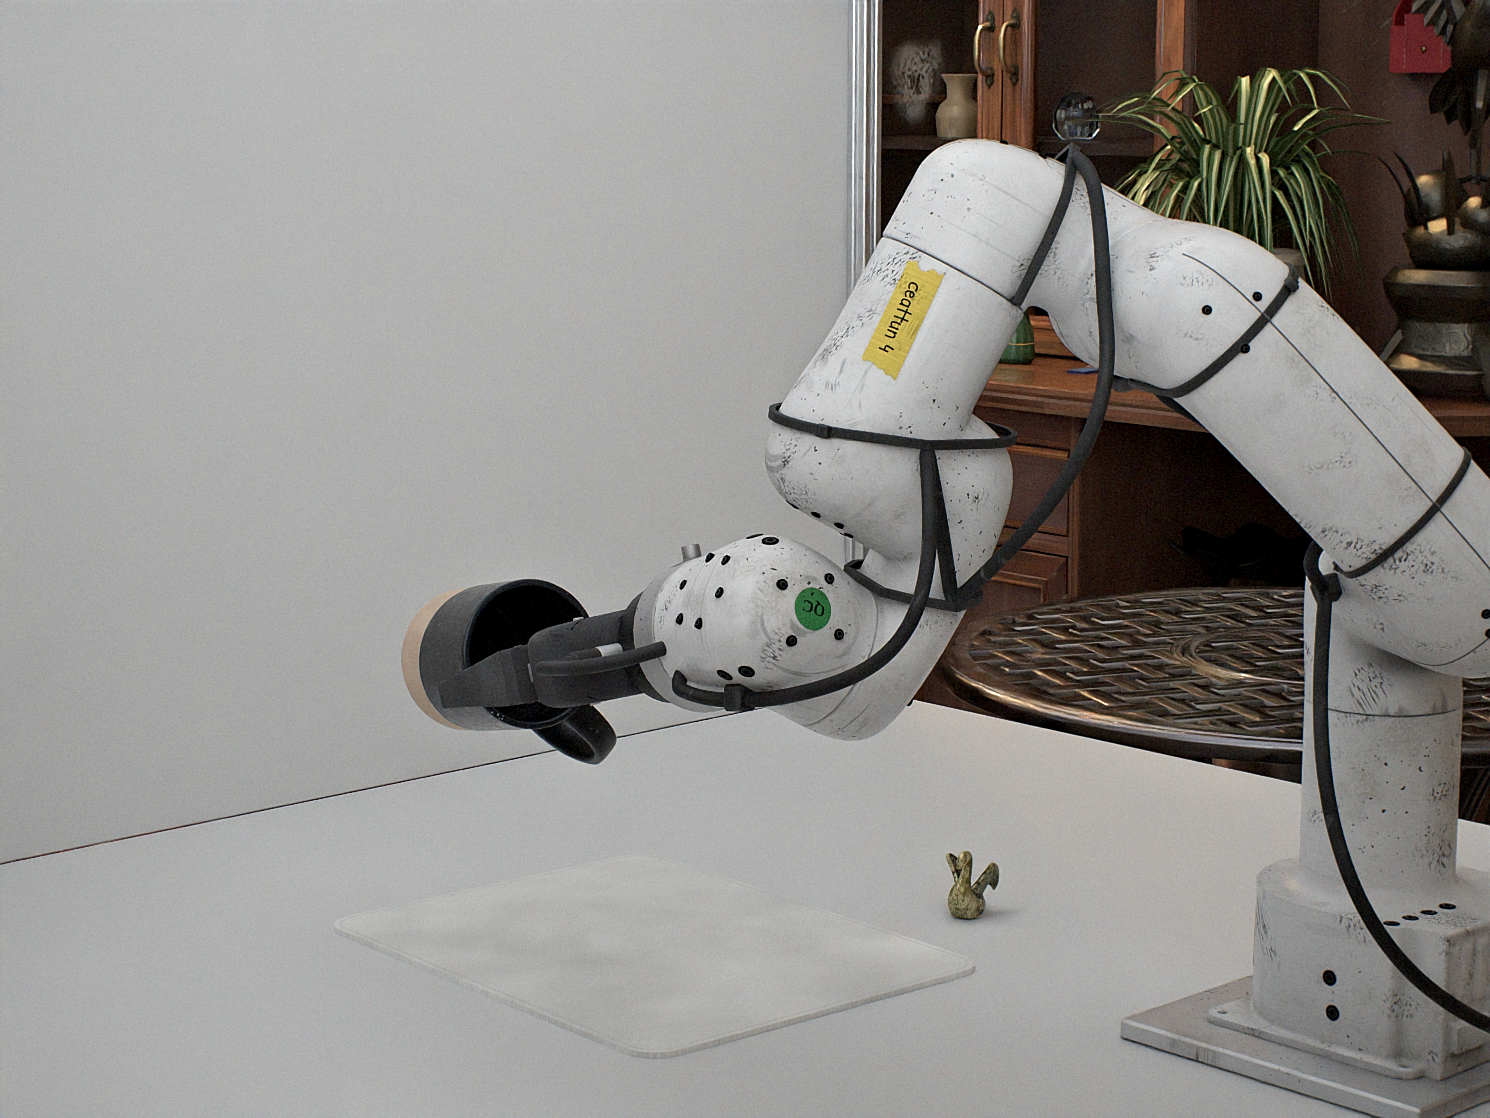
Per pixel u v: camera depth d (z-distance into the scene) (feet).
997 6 13.085
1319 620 4.763
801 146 7.537
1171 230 4.465
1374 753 4.865
